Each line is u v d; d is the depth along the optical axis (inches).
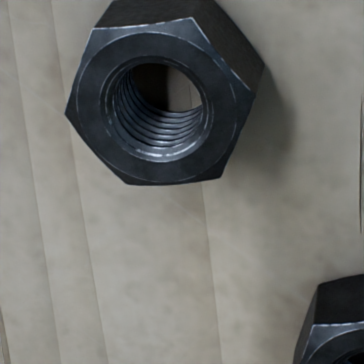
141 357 9.80
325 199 8.72
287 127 8.48
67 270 9.50
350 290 8.73
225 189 8.84
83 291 9.57
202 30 7.51
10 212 9.32
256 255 9.08
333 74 8.21
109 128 7.92
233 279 9.24
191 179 8.00
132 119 8.16
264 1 8.04
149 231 9.16
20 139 8.96
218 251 9.13
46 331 9.86
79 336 9.82
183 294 9.40
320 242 8.91
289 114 8.43
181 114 8.48
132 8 7.89
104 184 9.02
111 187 9.02
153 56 7.59
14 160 9.07
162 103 8.58
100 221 9.20
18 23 8.47
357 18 7.97
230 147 7.82
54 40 8.48
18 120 8.88
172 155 7.94
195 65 7.56
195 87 7.69
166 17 7.57
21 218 9.33
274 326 9.39
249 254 9.09
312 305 8.90
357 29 8.01
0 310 9.84
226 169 8.75
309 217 8.82
